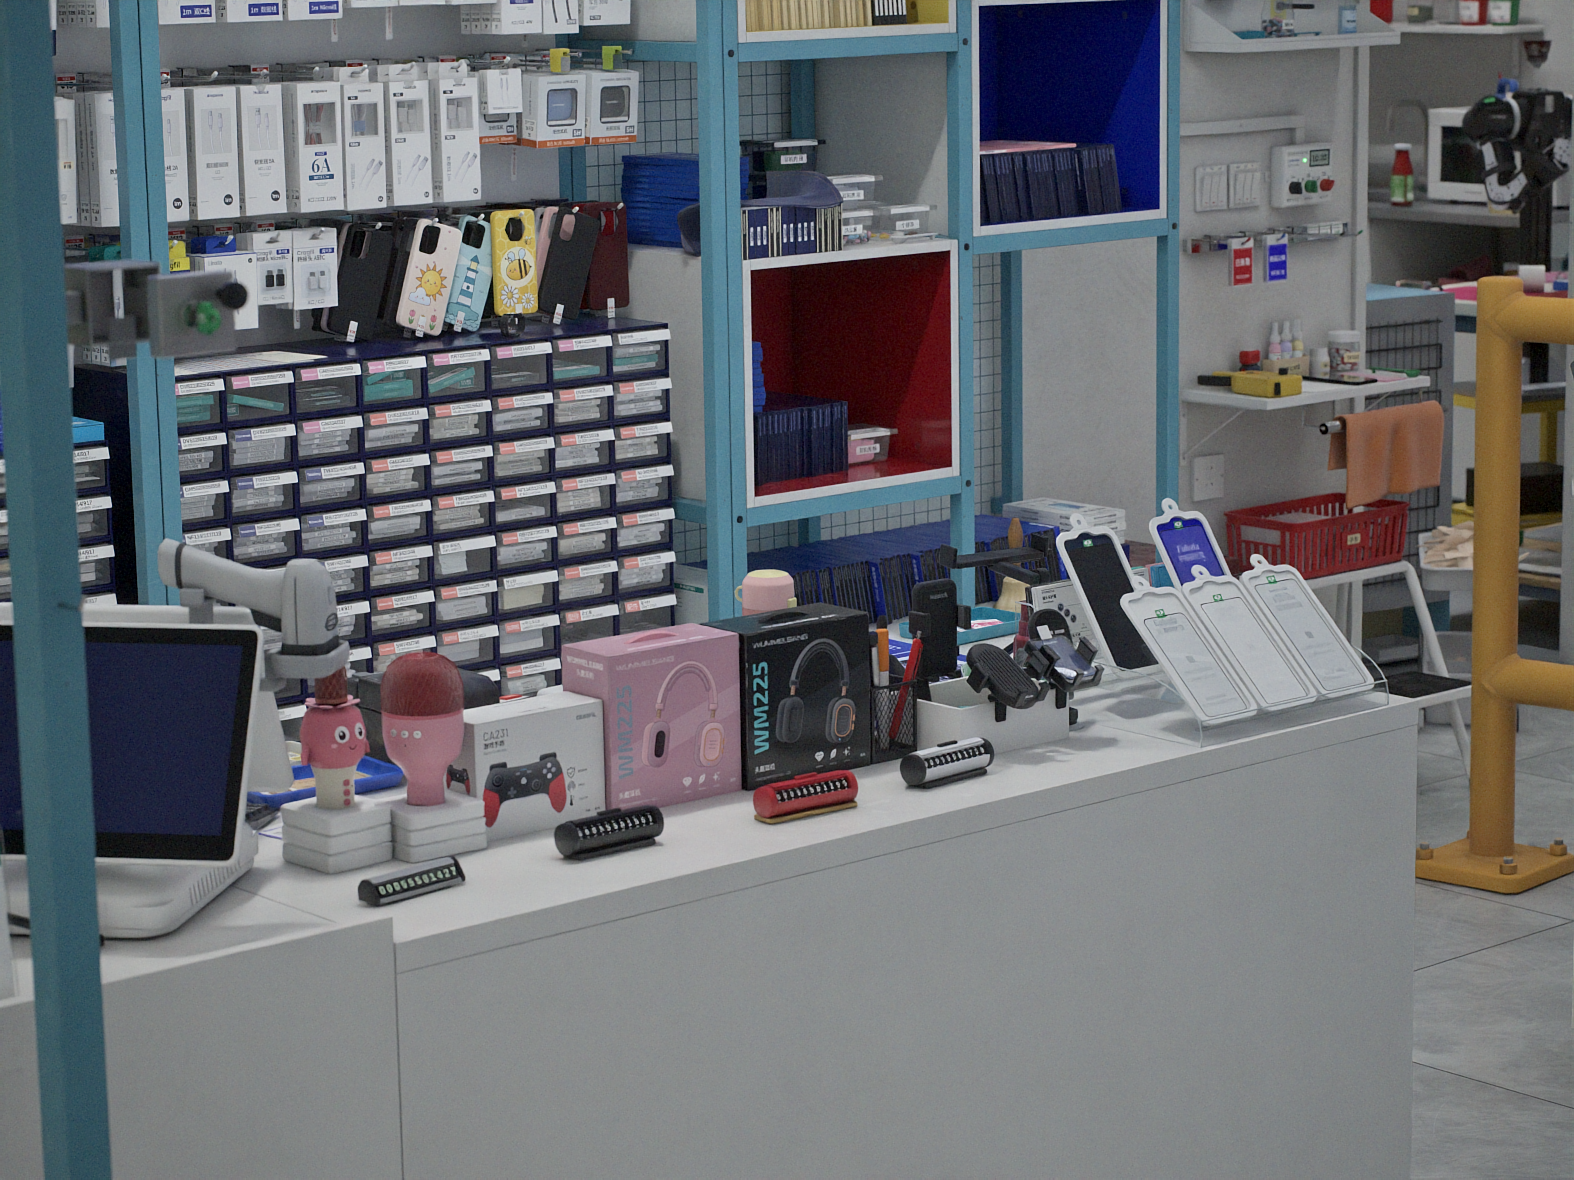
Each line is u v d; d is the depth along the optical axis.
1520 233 9.385
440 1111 3.384
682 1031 3.571
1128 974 3.992
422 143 5.434
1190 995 4.065
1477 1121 5.197
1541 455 9.693
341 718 3.566
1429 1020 5.668
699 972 3.575
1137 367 6.927
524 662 5.667
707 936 3.576
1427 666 8.030
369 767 3.970
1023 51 6.463
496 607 5.512
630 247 5.910
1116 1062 3.998
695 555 6.258
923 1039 3.794
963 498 6.037
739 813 3.779
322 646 3.378
